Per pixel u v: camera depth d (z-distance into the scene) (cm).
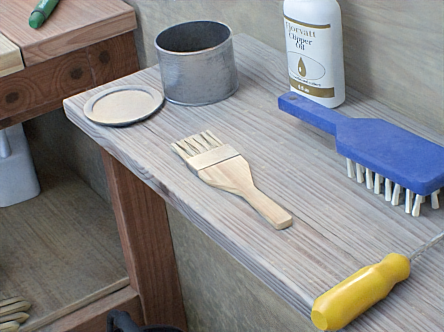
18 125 209.7
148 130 106.4
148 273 182.2
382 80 104.1
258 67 116.7
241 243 86.4
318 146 99.2
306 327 145.7
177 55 106.7
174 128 106.1
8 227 204.8
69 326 177.4
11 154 206.6
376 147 90.1
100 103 112.0
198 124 106.3
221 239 89.3
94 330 180.7
